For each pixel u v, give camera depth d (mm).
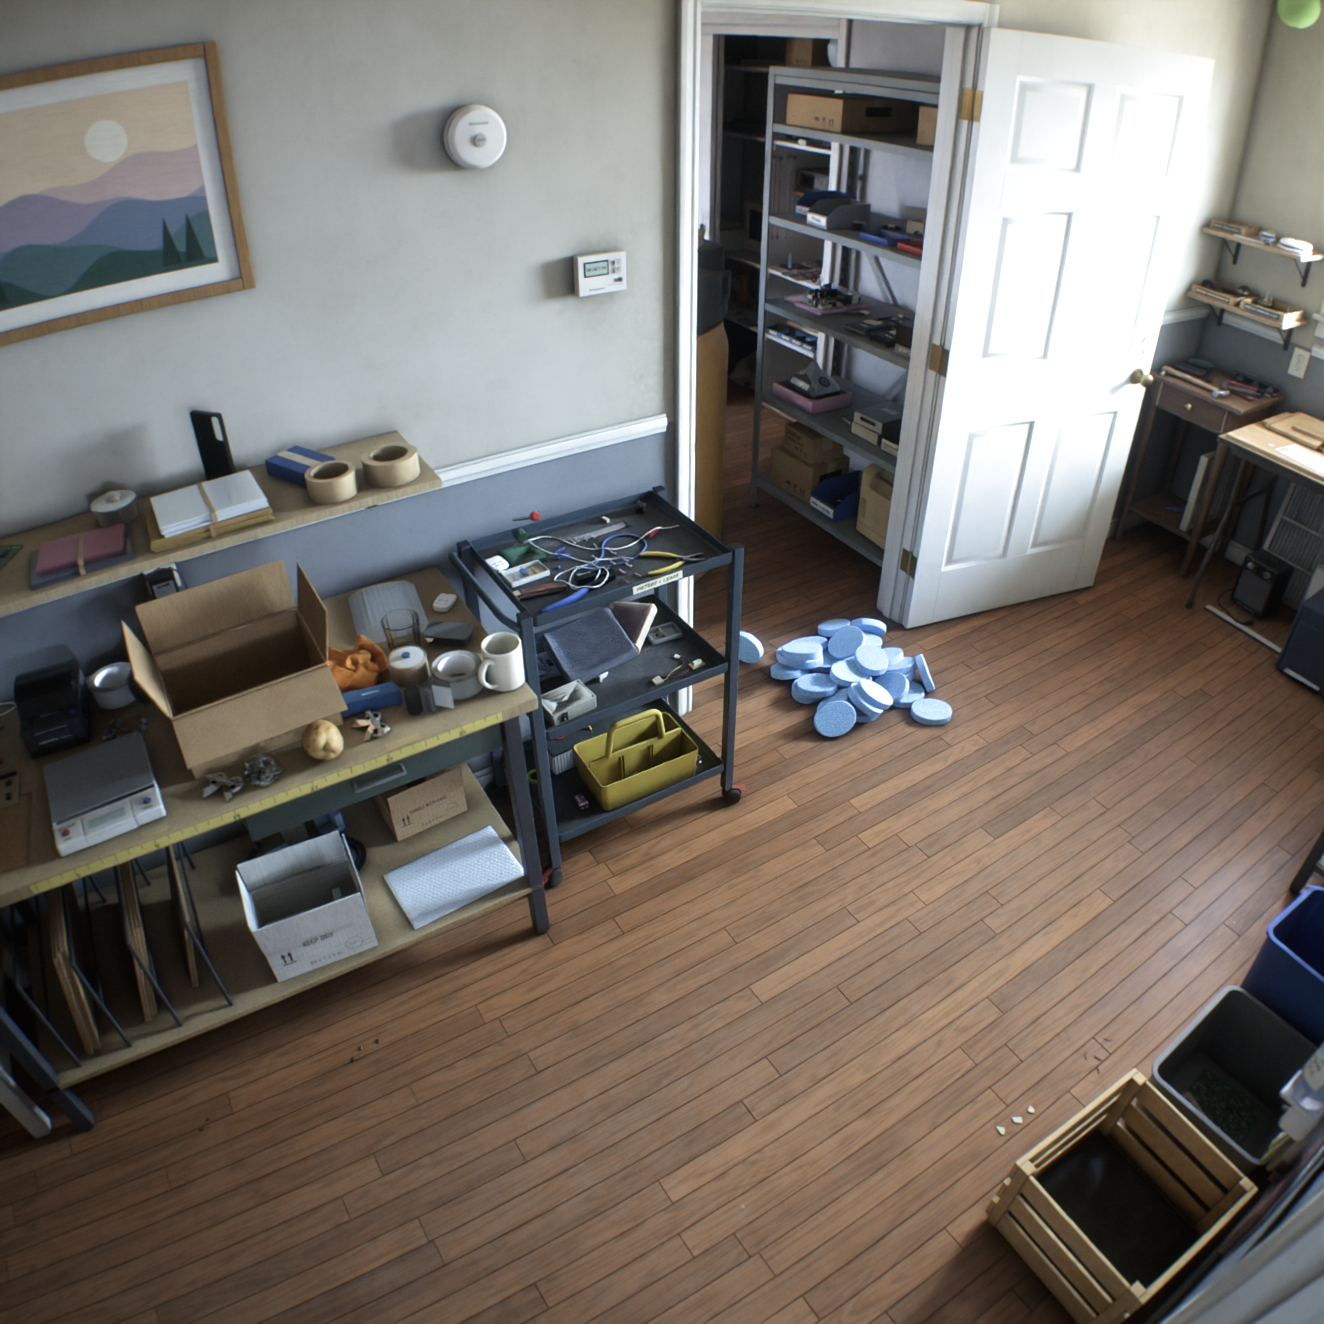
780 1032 2112
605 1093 1976
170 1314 1495
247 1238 1646
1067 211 2692
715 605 3574
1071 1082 1989
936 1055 2059
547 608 2034
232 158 1546
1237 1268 1012
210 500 1660
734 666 2432
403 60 1636
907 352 3148
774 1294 1621
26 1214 1608
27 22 1240
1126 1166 1772
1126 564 3900
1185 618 3566
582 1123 1914
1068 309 2904
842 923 2375
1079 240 2768
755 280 5688
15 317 1466
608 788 2441
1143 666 3300
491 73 1742
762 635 3419
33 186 1377
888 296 3733
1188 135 2683
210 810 1573
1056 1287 1573
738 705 3092
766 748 2923
